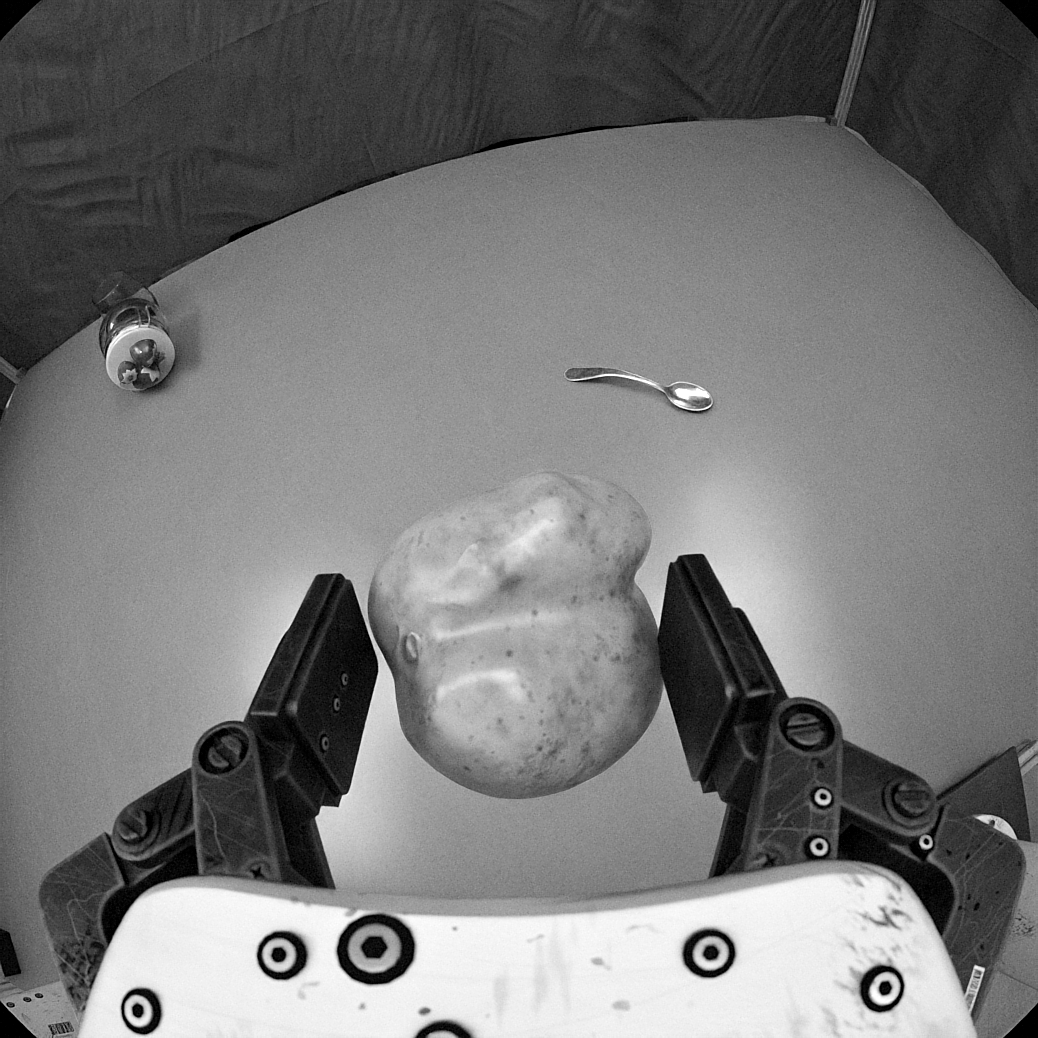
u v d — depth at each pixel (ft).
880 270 1.564
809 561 1.194
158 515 1.541
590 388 1.481
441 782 1.111
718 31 1.625
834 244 1.640
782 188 1.816
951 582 1.097
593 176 1.951
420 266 1.819
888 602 1.115
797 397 1.383
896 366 1.384
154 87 1.300
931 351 1.391
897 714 1.002
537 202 1.904
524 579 0.315
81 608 1.445
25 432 1.969
